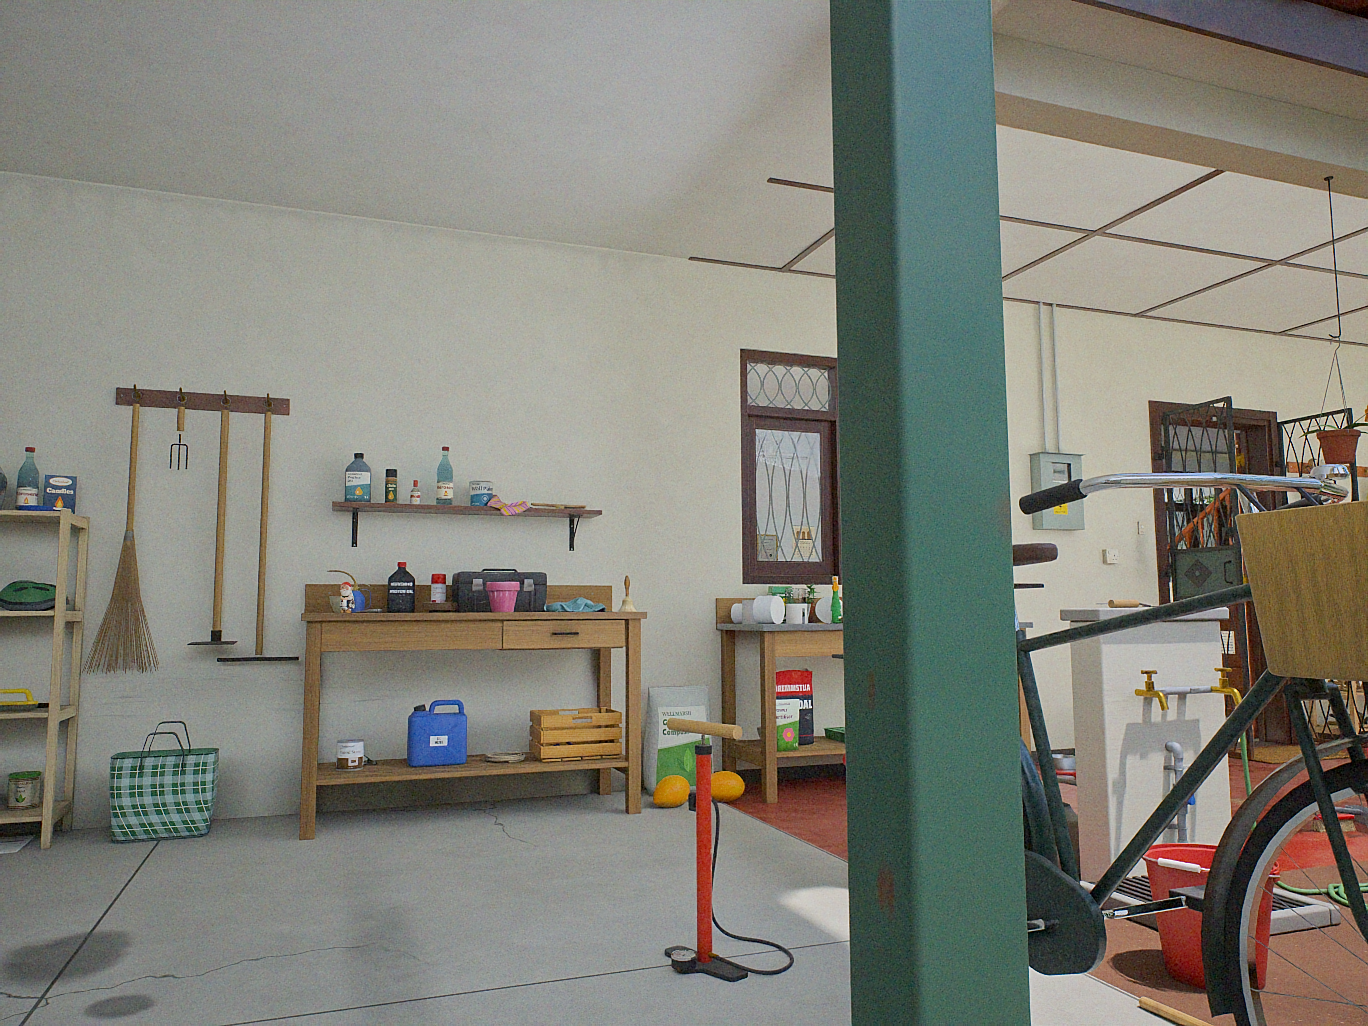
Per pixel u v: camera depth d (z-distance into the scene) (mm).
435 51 3224
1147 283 5539
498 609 4092
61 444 4045
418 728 4078
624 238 4835
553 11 3014
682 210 4503
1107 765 2996
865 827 90
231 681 4179
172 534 4155
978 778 86
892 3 91
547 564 4700
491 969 2350
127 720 4031
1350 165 3664
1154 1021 2031
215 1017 2077
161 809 3725
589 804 4390
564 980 2277
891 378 88
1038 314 5881
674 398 5012
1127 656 3062
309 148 3887
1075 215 4584
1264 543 1251
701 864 2378
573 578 4738
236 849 3577
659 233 4774
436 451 4571
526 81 3408
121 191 4215
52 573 3990
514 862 3366
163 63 3285
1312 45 3228
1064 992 2188
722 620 4963
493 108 3588
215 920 2741
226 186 4226
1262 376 6481
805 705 4705
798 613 4780
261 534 4211
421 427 4557
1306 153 3586
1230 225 4713
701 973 2316
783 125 3725
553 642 4120
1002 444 90
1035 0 2973
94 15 3021
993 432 90
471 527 4592
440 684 4475
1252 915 1429
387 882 3122
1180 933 2231
